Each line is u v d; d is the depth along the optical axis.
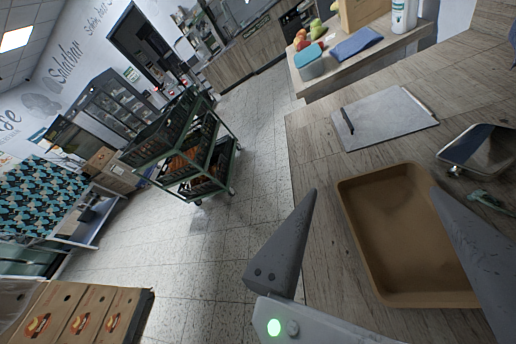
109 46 4.237
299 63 0.804
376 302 0.280
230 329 1.190
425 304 0.234
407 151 0.386
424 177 0.320
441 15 0.581
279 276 0.099
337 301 0.307
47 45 4.295
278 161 1.893
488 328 0.215
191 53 4.259
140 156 1.491
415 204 0.323
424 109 0.414
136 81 4.897
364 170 0.415
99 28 3.958
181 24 3.805
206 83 4.832
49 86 5.164
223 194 2.089
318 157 0.513
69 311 1.231
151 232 2.495
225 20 3.709
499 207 0.258
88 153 3.713
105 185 3.616
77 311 1.265
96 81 4.184
